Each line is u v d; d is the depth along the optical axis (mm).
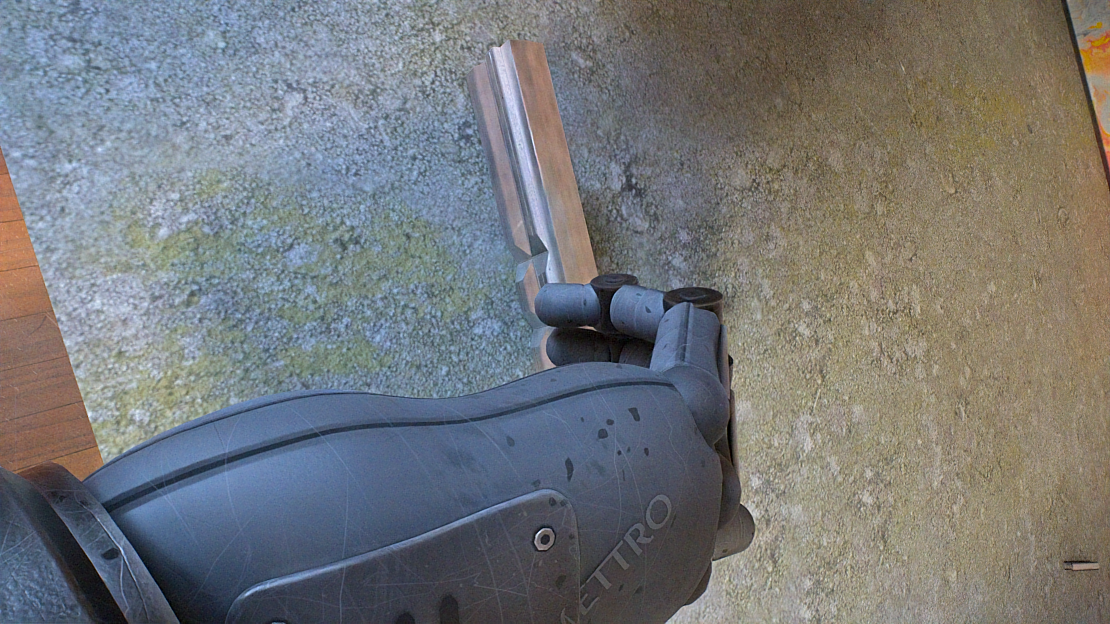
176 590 61
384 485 70
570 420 83
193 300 184
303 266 202
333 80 215
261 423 71
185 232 185
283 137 204
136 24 184
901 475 376
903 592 363
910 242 417
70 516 56
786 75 363
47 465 65
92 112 176
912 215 423
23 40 169
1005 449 456
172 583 61
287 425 71
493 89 230
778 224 341
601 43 286
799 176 357
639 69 297
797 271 345
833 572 330
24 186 165
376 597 68
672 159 302
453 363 226
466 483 75
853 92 401
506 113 226
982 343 456
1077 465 525
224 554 63
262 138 200
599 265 269
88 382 168
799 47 374
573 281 225
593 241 269
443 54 240
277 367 194
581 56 278
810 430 334
